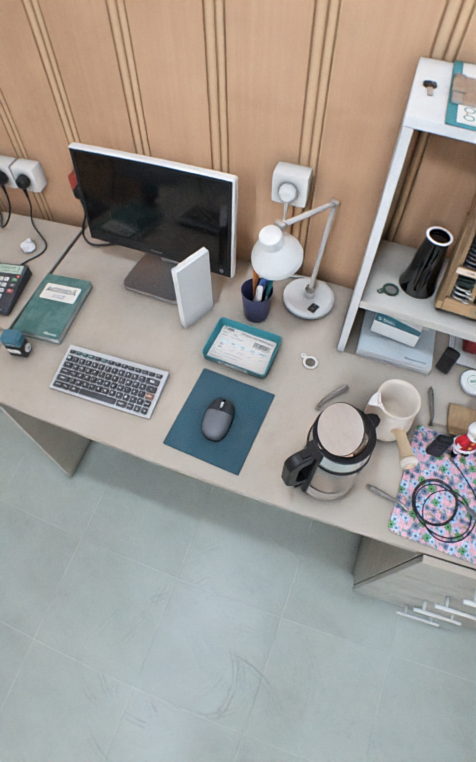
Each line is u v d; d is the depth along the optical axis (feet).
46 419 3.525
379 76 2.516
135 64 2.980
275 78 2.751
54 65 3.163
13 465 5.932
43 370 3.748
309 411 3.518
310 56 2.566
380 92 2.594
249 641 4.866
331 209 3.272
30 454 6.009
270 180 3.469
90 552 5.374
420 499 3.149
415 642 4.793
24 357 3.817
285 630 4.915
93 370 3.671
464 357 3.718
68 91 3.330
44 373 3.733
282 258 2.839
